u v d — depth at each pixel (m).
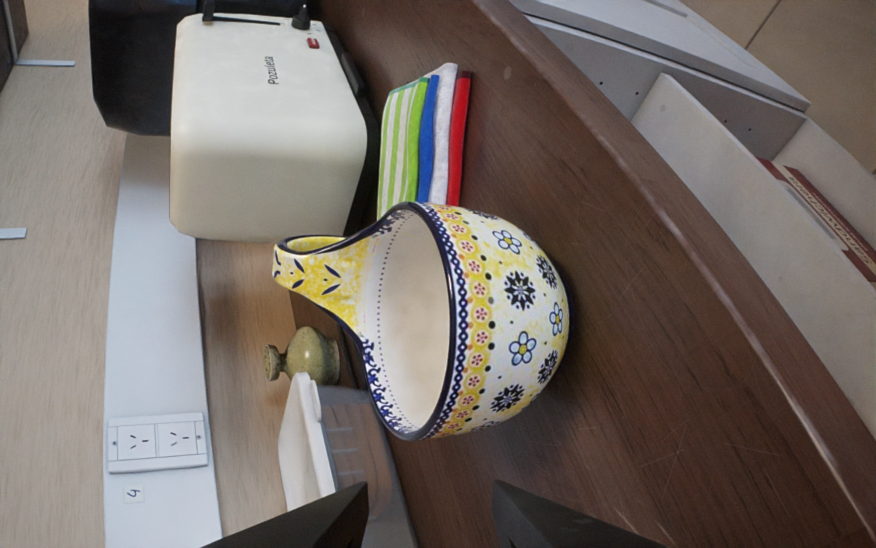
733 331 0.192
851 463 0.160
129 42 0.638
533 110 0.294
